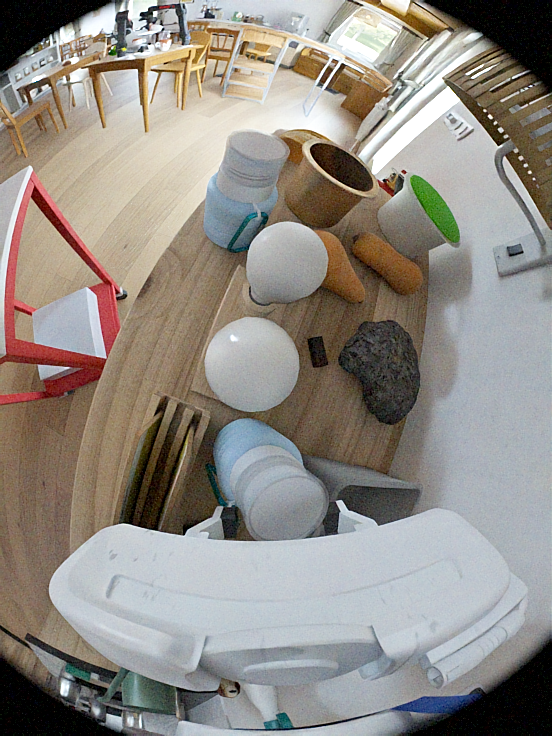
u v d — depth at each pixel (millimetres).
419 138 475
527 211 95
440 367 289
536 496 81
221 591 53
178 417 207
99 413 189
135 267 977
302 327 263
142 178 973
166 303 217
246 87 1194
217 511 126
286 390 122
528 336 148
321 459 242
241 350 109
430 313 342
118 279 947
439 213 234
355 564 63
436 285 342
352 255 296
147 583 51
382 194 344
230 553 77
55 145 660
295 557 73
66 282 844
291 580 59
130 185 950
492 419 177
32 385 760
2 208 125
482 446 177
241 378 109
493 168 175
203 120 1103
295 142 238
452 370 264
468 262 268
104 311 741
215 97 1142
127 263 963
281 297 147
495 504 125
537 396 123
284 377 116
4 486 587
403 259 265
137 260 980
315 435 262
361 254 271
